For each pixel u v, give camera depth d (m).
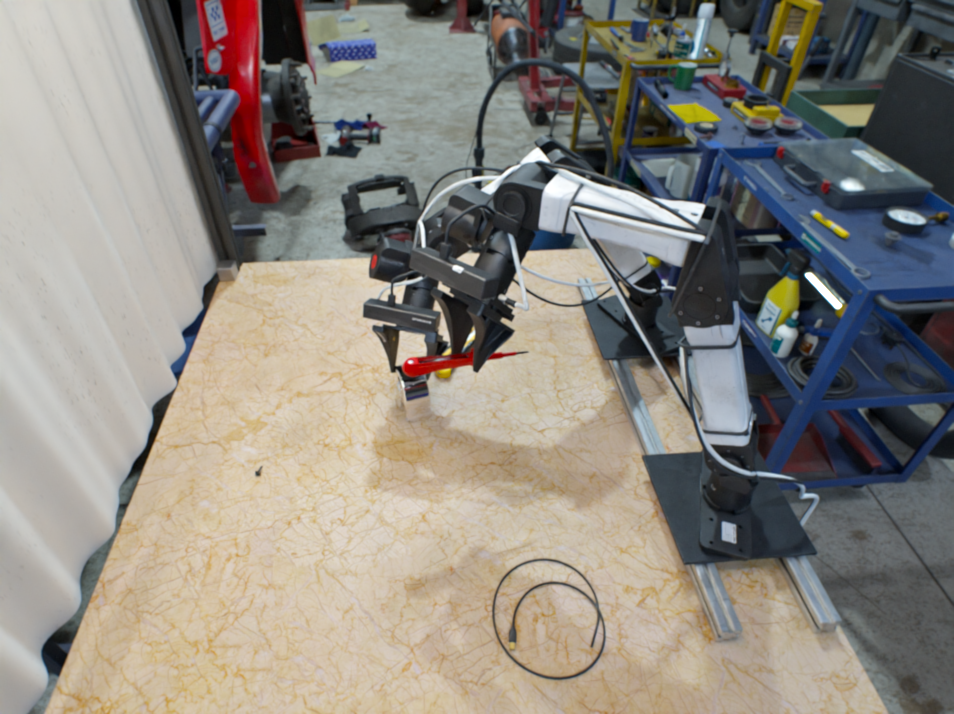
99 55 0.969
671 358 1.208
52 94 0.851
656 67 2.674
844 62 5.291
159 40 1.122
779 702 0.733
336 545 0.895
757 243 2.191
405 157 4.063
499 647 0.782
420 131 4.423
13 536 0.703
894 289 1.334
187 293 1.278
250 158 2.677
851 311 1.384
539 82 4.343
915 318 2.398
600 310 1.280
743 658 0.772
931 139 2.191
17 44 0.759
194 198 1.334
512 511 0.940
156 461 1.015
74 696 0.737
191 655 0.774
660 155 2.850
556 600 0.831
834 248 1.517
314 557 0.880
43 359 0.793
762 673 0.759
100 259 0.932
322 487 0.975
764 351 1.753
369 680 0.752
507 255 0.781
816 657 0.774
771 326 1.803
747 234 2.269
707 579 0.822
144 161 1.102
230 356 1.220
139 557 0.879
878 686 1.533
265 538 0.903
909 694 1.518
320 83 5.282
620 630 0.800
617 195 0.681
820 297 1.889
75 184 0.866
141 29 1.114
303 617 0.812
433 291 0.789
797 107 2.920
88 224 0.899
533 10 4.204
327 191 3.670
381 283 1.421
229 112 2.168
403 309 0.947
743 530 0.862
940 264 1.473
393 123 4.546
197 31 2.446
